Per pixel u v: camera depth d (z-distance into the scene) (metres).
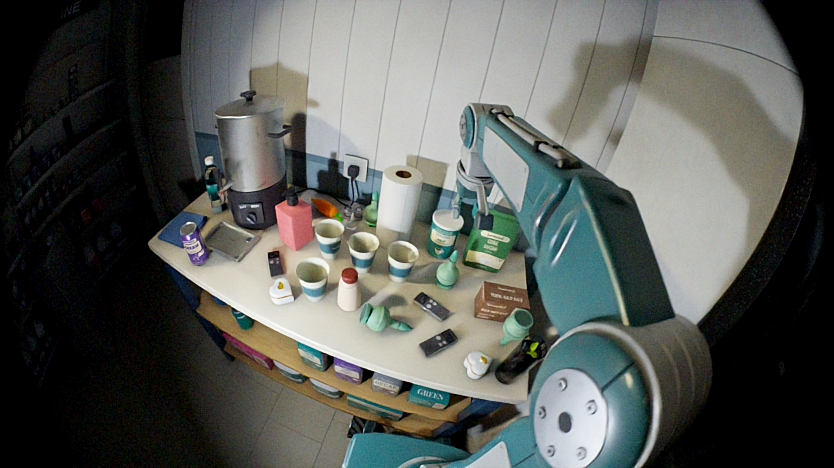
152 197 1.507
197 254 0.611
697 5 0.162
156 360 0.982
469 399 0.860
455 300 0.740
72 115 0.595
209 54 0.747
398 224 0.786
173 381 0.947
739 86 0.135
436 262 0.842
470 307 0.729
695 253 0.272
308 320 0.610
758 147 0.121
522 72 0.622
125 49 0.718
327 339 0.583
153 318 1.172
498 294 0.676
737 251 0.172
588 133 0.659
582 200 0.137
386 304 0.693
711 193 0.245
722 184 0.217
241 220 0.755
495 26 0.565
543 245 0.167
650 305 0.100
